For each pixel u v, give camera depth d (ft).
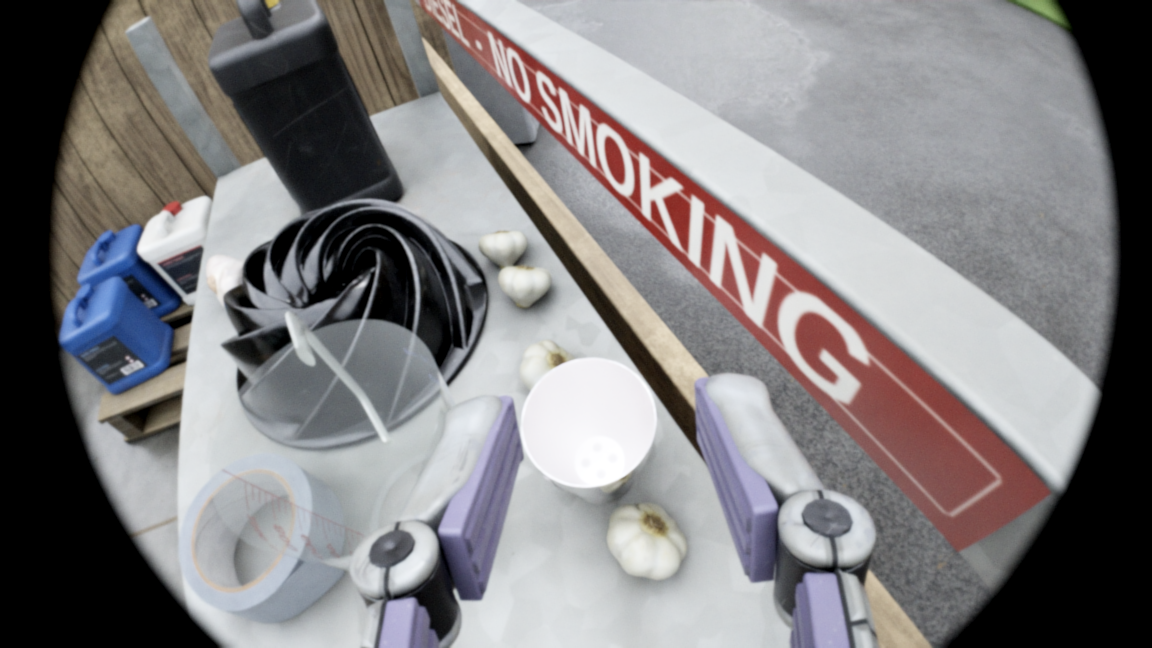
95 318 3.381
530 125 6.630
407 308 1.241
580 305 1.428
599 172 0.606
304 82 1.500
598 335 1.342
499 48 0.785
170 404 4.199
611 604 0.874
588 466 1.034
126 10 3.677
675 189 0.443
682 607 0.854
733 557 0.906
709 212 0.406
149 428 4.010
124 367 3.735
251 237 1.909
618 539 0.855
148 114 4.363
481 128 3.141
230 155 2.372
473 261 1.595
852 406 0.333
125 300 3.739
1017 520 0.222
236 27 1.565
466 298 1.411
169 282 4.342
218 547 0.951
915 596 2.537
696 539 0.941
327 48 1.478
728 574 0.885
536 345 1.193
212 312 1.610
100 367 3.594
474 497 0.224
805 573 0.170
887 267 0.307
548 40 0.675
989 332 0.260
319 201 1.761
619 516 0.895
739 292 0.416
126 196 4.674
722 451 0.242
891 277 0.300
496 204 1.843
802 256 0.326
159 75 1.938
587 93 0.543
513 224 1.742
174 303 4.552
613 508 1.009
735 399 0.270
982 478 0.240
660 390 1.838
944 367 0.250
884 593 1.104
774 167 0.398
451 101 3.814
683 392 1.623
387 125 2.461
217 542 0.955
